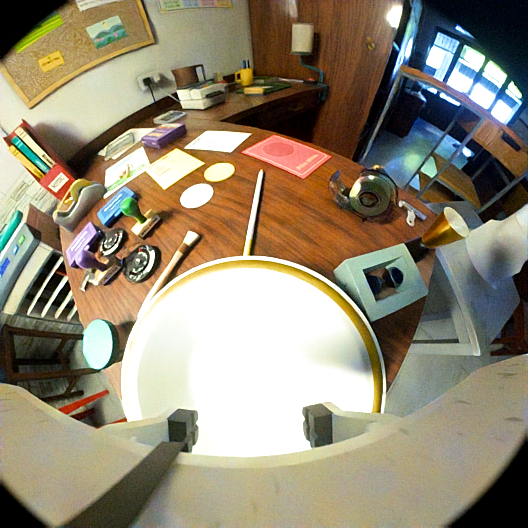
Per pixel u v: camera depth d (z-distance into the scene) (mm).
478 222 242
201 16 286
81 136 405
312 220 215
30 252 290
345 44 337
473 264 204
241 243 212
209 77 608
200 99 431
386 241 192
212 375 148
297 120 914
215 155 305
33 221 315
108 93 364
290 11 281
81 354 878
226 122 384
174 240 226
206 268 142
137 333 126
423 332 718
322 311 124
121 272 217
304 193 236
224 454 101
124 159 379
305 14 273
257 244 209
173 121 454
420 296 127
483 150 577
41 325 620
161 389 122
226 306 154
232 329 164
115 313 192
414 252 167
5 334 351
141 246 219
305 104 629
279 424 122
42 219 373
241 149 305
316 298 124
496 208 496
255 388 140
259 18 367
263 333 160
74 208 264
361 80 458
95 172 395
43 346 664
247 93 492
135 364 116
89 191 273
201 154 314
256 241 210
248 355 153
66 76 190
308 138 988
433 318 478
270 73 692
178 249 205
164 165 313
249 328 163
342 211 217
